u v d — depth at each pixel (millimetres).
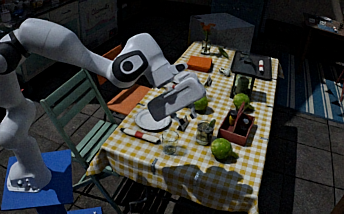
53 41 763
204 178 1200
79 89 1697
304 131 2695
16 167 1113
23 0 2832
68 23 3101
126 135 1402
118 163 1330
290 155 2400
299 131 2691
